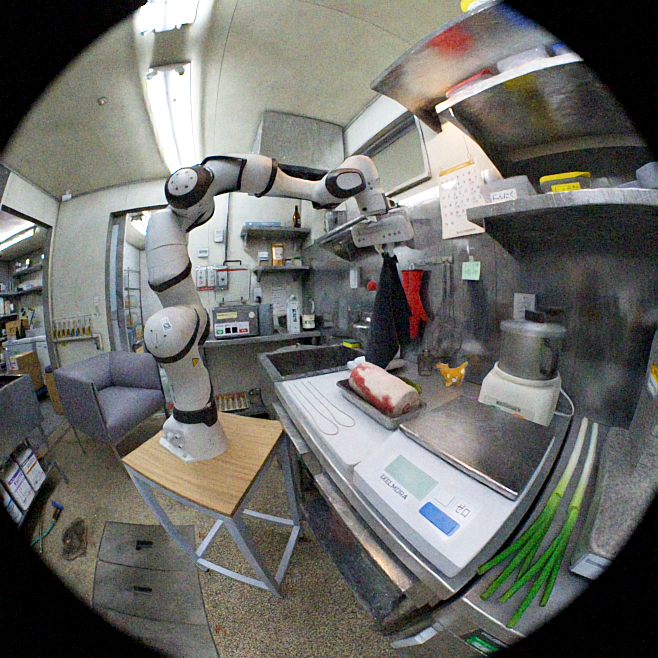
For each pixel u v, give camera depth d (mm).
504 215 335
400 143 937
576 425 297
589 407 295
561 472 202
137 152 977
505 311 573
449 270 763
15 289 1181
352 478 339
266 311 2136
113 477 830
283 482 1173
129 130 706
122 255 1545
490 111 281
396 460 287
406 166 947
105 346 1461
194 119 888
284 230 1841
